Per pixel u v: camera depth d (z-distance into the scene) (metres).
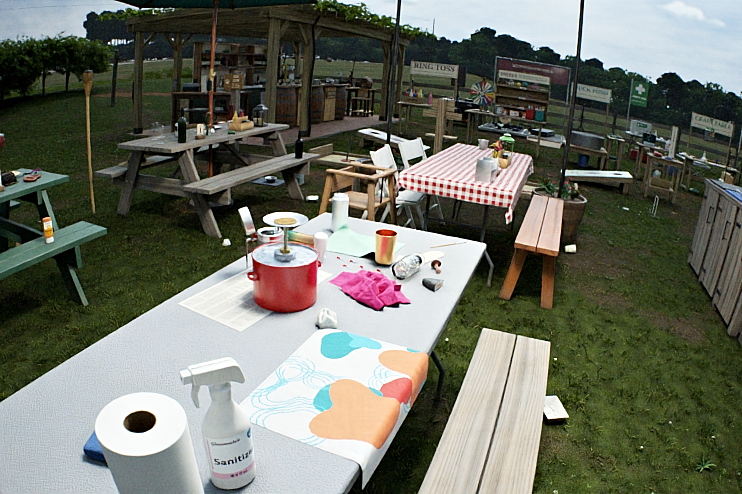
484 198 3.018
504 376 1.602
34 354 2.068
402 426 1.975
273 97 7.990
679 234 5.180
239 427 0.696
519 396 1.496
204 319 1.257
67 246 2.349
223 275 1.525
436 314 1.391
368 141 8.861
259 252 1.383
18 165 6.434
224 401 0.673
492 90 9.600
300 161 4.733
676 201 7.137
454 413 1.408
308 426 0.910
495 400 1.474
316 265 1.358
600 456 1.788
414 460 1.772
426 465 1.759
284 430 0.892
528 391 1.522
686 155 8.476
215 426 0.677
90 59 12.344
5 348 2.069
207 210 3.830
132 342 1.109
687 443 1.810
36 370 1.966
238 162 5.211
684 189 8.440
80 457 0.723
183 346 1.125
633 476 1.655
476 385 1.548
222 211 4.560
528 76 9.225
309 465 0.811
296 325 1.276
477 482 1.138
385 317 1.355
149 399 0.532
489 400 1.474
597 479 1.660
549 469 1.721
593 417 2.042
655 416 2.023
